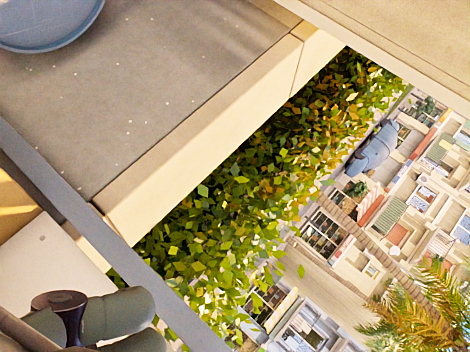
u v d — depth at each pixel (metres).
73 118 0.938
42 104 0.955
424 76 0.848
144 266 0.697
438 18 0.746
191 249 1.278
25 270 0.732
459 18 0.718
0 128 0.831
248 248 1.334
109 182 0.861
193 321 0.655
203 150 1.002
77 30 0.966
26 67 1.011
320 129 1.728
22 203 0.726
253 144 1.661
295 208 1.498
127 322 0.105
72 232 0.794
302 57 1.138
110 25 1.093
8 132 0.826
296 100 1.763
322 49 1.239
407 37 0.818
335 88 1.817
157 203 0.987
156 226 1.443
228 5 1.146
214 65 1.031
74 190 0.768
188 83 0.999
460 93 0.819
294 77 1.216
